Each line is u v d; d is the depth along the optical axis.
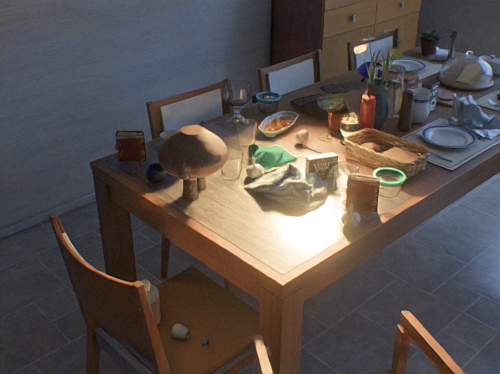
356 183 1.938
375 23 4.002
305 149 2.369
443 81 2.994
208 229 1.879
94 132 3.347
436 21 4.688
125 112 3.442
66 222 3.301
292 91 2.917
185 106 2.623
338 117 2.483
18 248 3.090
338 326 2.601
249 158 2.287
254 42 3.944
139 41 3.343
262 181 2.101
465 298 2.763
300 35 3.812
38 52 2.969
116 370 2.381
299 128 2.542
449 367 1.490
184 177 1.899
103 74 3.259
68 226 3.267
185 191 2.012
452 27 4.608
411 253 3.064
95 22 3.122
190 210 1.973
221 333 1.905
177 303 2.027
